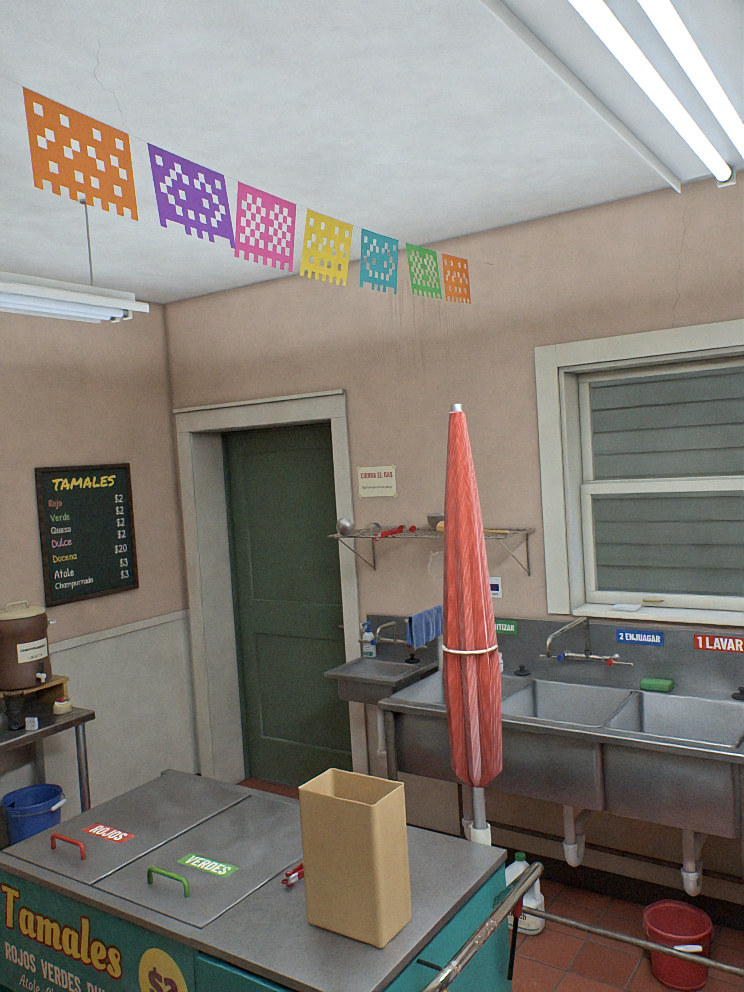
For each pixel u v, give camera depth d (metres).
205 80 1.921
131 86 1.930
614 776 2.660
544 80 2.031
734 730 2.848
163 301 4.411
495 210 3.105
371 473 3.795
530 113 2.225
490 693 1.899
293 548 4.459
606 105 1.358
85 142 1.502
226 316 4.237
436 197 2.902
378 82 1.985
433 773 3.053
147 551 4.355
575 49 1.159
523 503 3.379
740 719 2.834
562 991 2.742
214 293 4.273
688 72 1.189
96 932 1.811
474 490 1.906
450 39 1.801
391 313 3.671
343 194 2.806
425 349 3.586
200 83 1.935
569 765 2.745
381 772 3.892
